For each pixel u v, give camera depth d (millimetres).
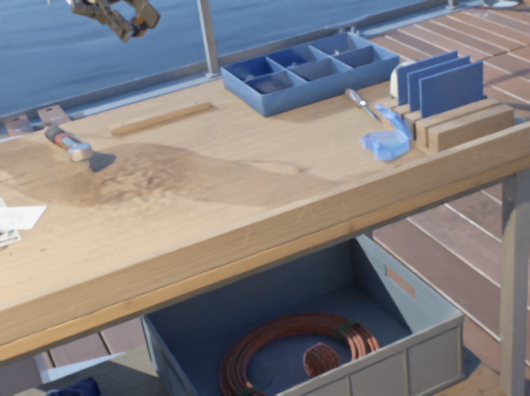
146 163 1469
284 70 1666
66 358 2312
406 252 2561
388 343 1801
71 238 1273
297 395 1488
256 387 1731
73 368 2250
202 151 1484
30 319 1063
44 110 3707
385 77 1656
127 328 2397
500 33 4114
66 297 1073
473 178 1297
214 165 1430
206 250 1136
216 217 1276
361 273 1954
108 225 1294
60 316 1080
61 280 1175
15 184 1459
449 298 2340
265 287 1898
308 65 1685
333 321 1841
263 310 1922
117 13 1219
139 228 1275
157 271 1116
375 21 4462
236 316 1894
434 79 1354
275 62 1763
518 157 1320
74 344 2363
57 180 1452
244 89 1625
